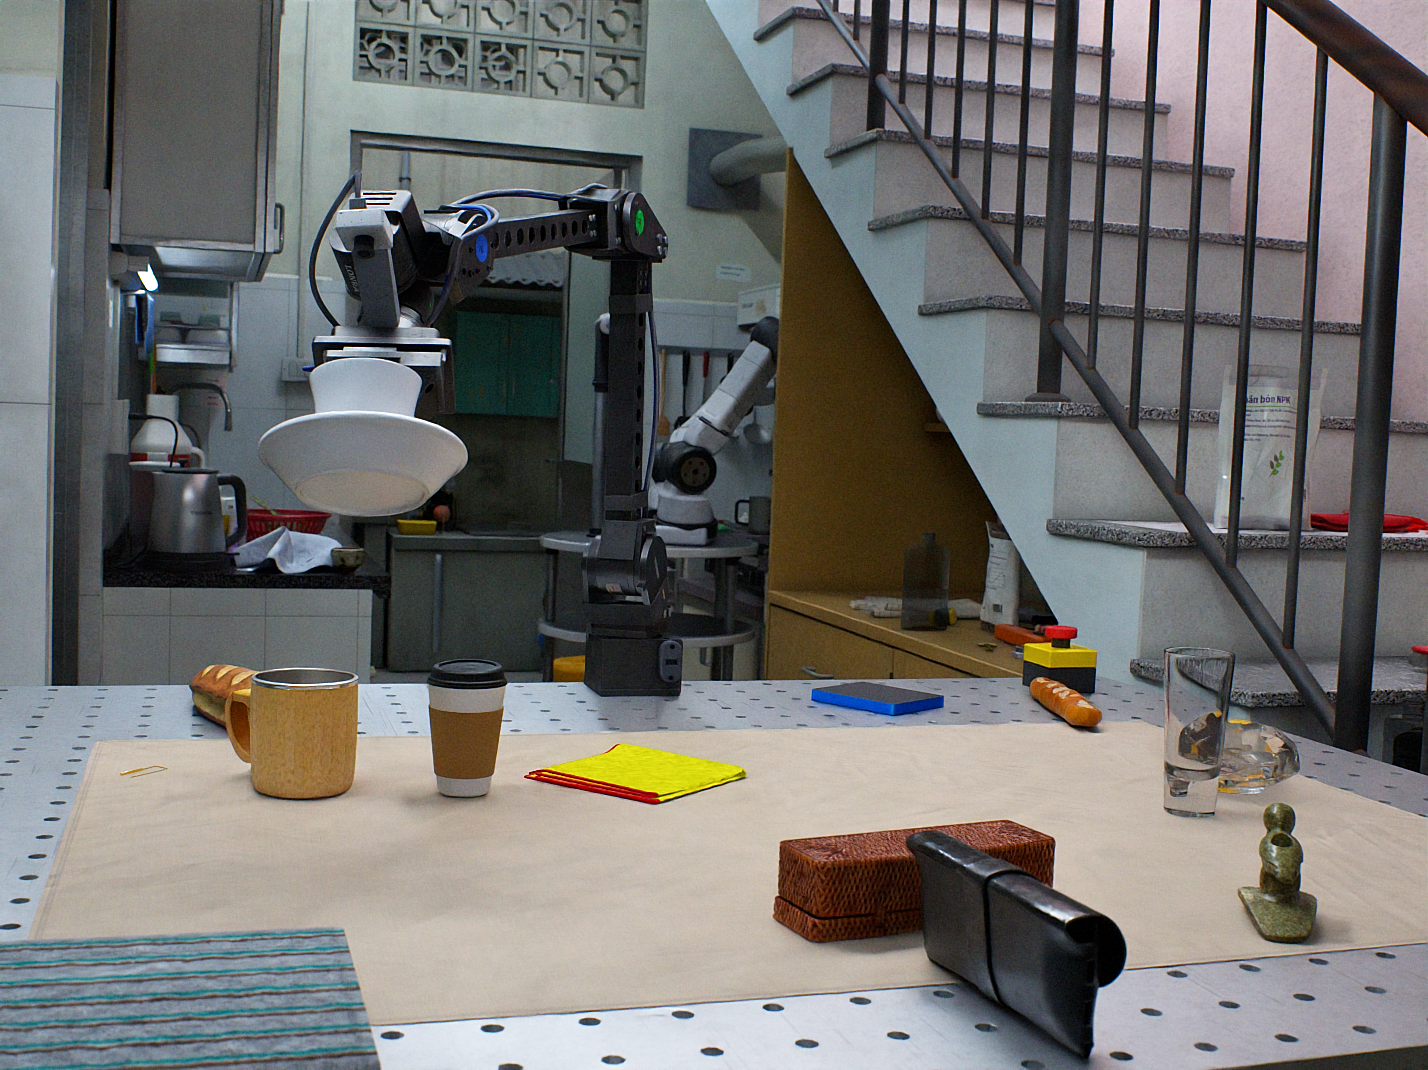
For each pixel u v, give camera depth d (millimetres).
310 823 1210
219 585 3428
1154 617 2232
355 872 1087
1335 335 2902
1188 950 990
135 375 4601
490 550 7428
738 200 5763
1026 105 2664
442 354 1204
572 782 1370
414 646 7367
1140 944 999
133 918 966
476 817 1251
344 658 3521
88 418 3263
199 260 3811
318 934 881
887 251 3093
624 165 5673
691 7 5674
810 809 1324
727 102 5741
